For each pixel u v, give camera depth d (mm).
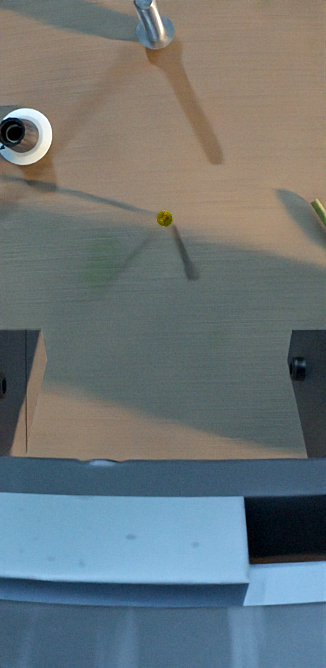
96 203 249
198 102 234
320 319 248
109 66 234
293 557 54
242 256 246
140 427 269
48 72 238
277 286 247
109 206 248
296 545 53
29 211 253
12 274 260
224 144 236
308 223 239
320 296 246
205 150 238
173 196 244
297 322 249
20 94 242
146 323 258
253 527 51
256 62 226
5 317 265
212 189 241
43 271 258
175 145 239
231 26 224
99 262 254
